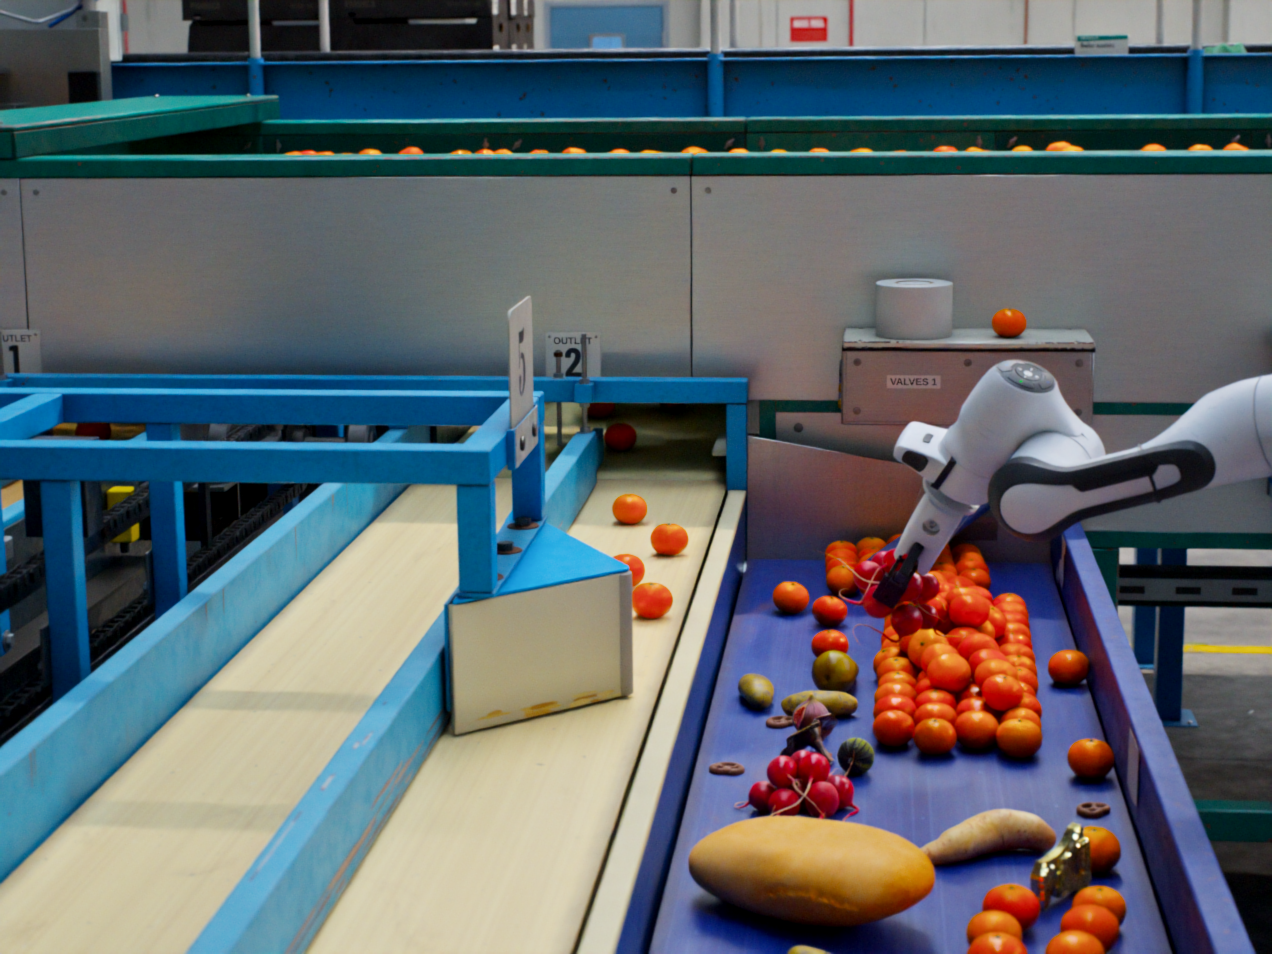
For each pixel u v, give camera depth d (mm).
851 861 2291
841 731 3007
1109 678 2939
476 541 2565
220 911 1826
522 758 2524
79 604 2643
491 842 2263
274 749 2564
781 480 4001
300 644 3004
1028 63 5902
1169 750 2560
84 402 2986
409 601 3225
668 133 5656
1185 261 3939
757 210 4002
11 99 5845
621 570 2712
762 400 4064
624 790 2414
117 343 4173
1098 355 3985
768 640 3458
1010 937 2202
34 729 2311
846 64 5952
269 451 2571
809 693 3057
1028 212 3952
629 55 6695
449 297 4090
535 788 2423
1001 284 3980
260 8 7222
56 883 2166
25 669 3394
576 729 2626
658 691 2783
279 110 5922
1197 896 2132
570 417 4728
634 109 6033
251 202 4096
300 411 2957
